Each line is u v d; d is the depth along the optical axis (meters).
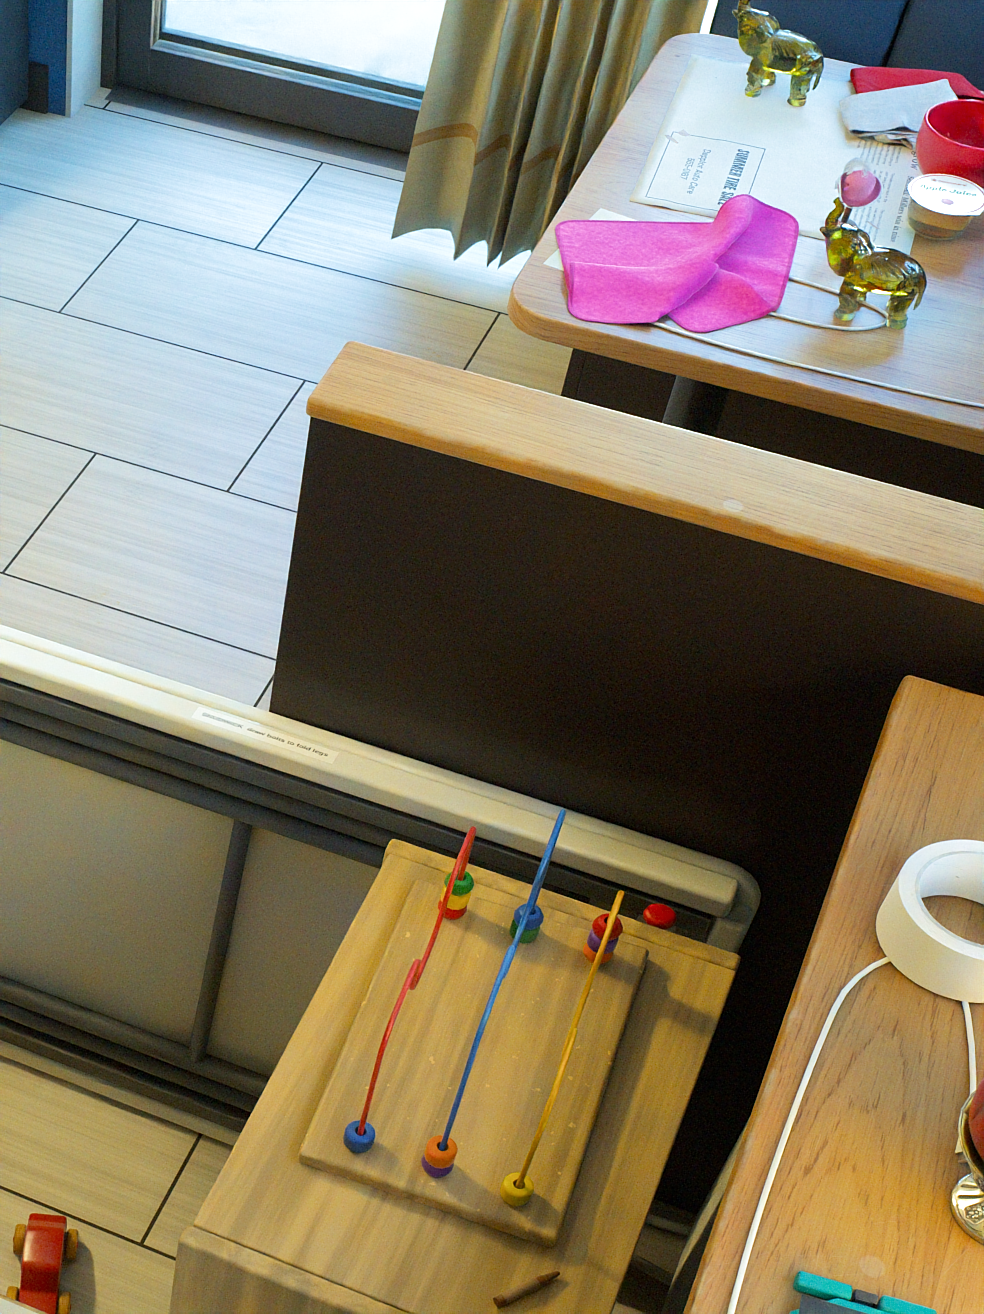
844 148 2.304
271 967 2.112
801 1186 1.246
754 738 1.690
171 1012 2.223
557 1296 1.449
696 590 1.606
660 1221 2.200
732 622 1.613
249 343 3.248
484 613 1.720
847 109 2.339
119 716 1.944
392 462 1.646
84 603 2.856
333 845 1.933
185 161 3.595
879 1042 1.315
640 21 3.003
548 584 1.667
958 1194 1.235
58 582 2.884
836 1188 1.245
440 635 1.761
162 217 3.481
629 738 1.752
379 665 1.820
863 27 2.795
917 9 2.756
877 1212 1.234
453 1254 1.471
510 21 3.029
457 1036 1.576
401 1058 1.563
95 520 2.971
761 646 1.618
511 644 1.733
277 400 3.152
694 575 1.596
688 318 2.094
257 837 2.008
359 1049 1.569
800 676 1.623
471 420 1.613
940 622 1.528
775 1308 1.193
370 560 1.733
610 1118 1.545
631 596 1.639
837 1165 1.256
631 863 1.797
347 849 1.929
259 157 3.603
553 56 3.035
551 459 1.581
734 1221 1.231
